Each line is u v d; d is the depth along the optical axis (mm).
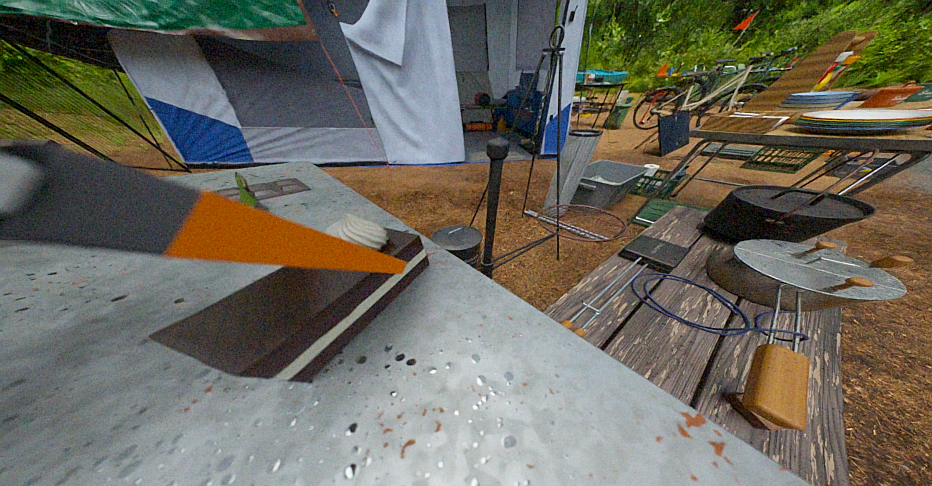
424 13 1787
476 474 85
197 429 97
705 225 733
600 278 541
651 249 576
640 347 402
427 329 133
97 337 131
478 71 3806
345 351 122
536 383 109
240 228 53
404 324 135
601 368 115
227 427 97
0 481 90
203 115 2076
